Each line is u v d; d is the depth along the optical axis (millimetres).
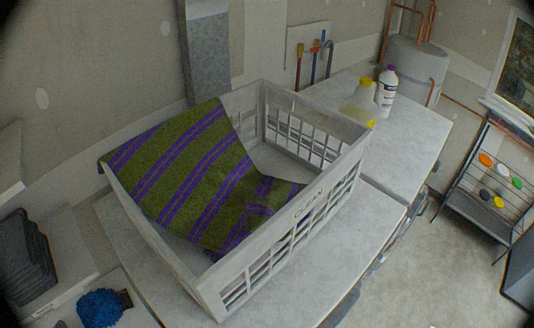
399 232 1031
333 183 547
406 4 1756
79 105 584
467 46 1558
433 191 2440
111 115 681
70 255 537
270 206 656
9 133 397
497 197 1764
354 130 631
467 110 1820
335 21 1240
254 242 382
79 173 673
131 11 559
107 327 753
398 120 1077
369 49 1686
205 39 729
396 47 1594
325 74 1431
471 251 1945
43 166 560
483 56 1489
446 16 1560
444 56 1493
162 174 591
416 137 992
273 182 768
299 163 833
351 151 533
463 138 1959
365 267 589
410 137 989
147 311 843
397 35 1714
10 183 291
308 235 607
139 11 577
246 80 1029
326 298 532
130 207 407
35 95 461
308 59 1225
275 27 980
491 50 1408
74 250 551
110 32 549
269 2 885
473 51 1538
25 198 535
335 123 662
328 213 662
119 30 566
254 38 938
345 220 694
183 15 641
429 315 1552
